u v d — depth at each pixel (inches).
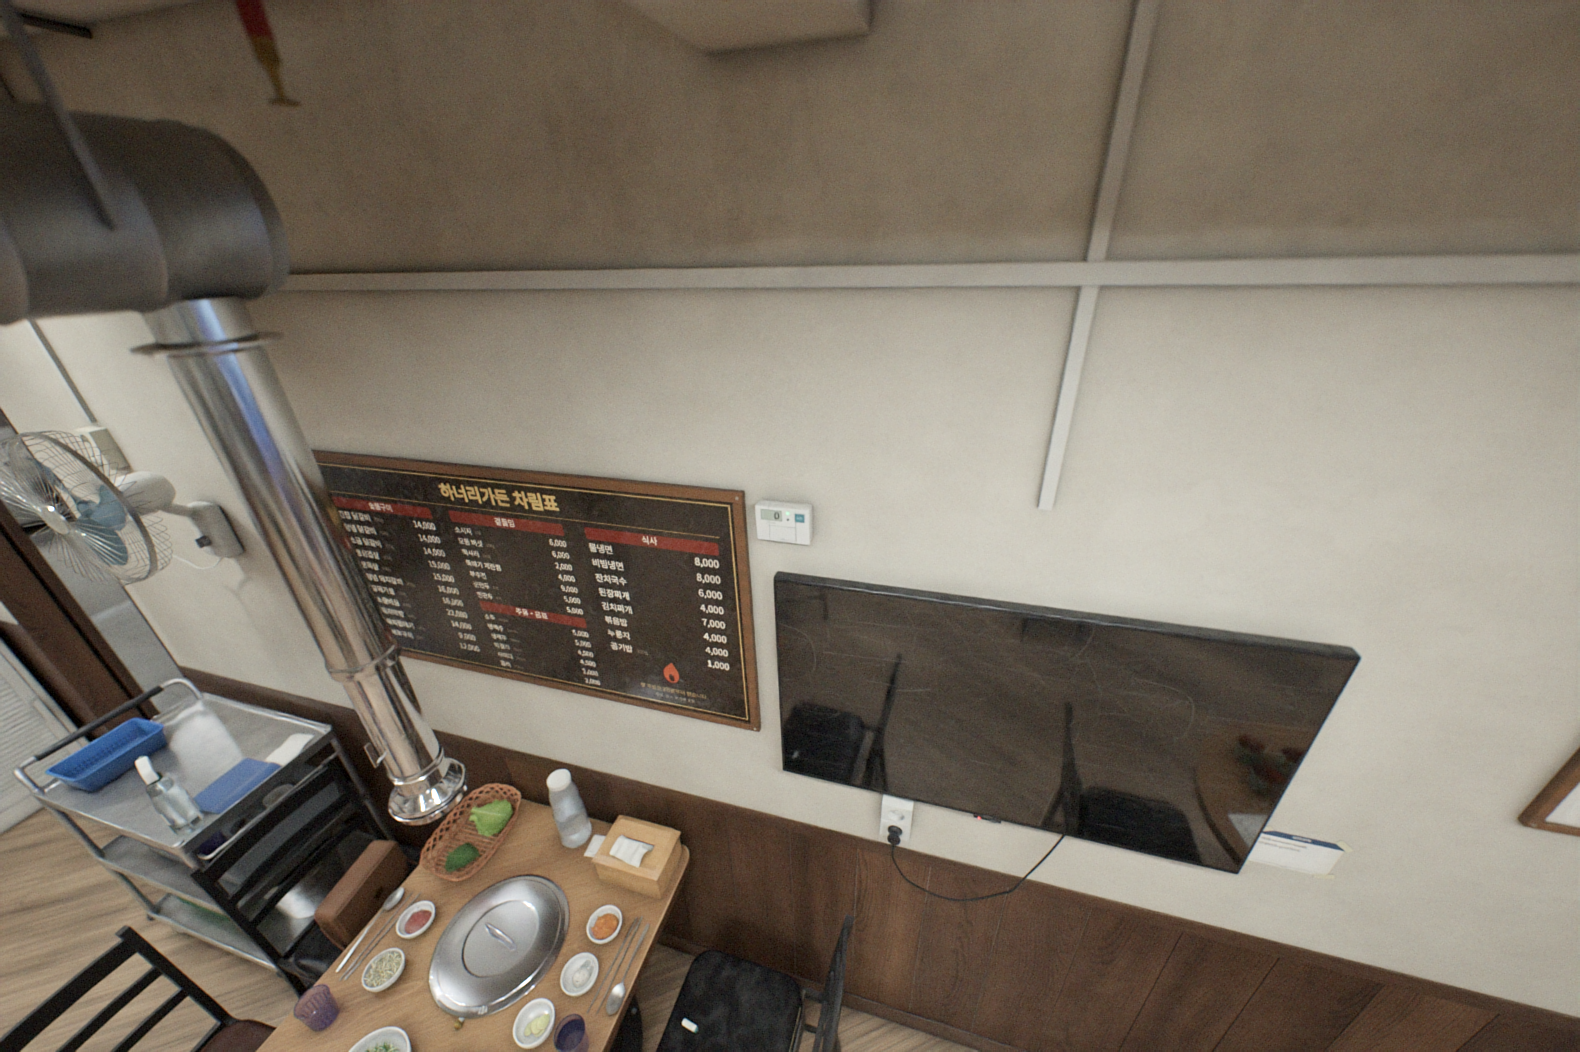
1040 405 35.53
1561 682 34.34
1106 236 30.24
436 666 68.09
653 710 60.23
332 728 79.92
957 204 31.94
